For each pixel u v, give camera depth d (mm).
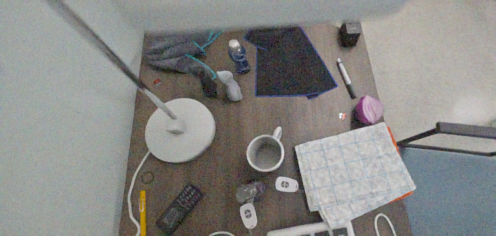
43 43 363
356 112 505
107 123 481
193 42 556
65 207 375
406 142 786
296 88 562
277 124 533
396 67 1440
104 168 462
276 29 609
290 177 494
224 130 526
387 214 473
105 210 455
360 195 454
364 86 567
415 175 775
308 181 464
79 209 399
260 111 543
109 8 518
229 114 539
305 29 621
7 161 302
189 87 561
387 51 1478
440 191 759
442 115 1340
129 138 546
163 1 114
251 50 597
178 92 556
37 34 355
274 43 592
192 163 501
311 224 444
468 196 755
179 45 554
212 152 510
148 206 472
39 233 332
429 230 720
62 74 390
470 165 788
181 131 490
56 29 387
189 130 503
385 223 467
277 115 540
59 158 372
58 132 374
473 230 722
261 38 597
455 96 1380
